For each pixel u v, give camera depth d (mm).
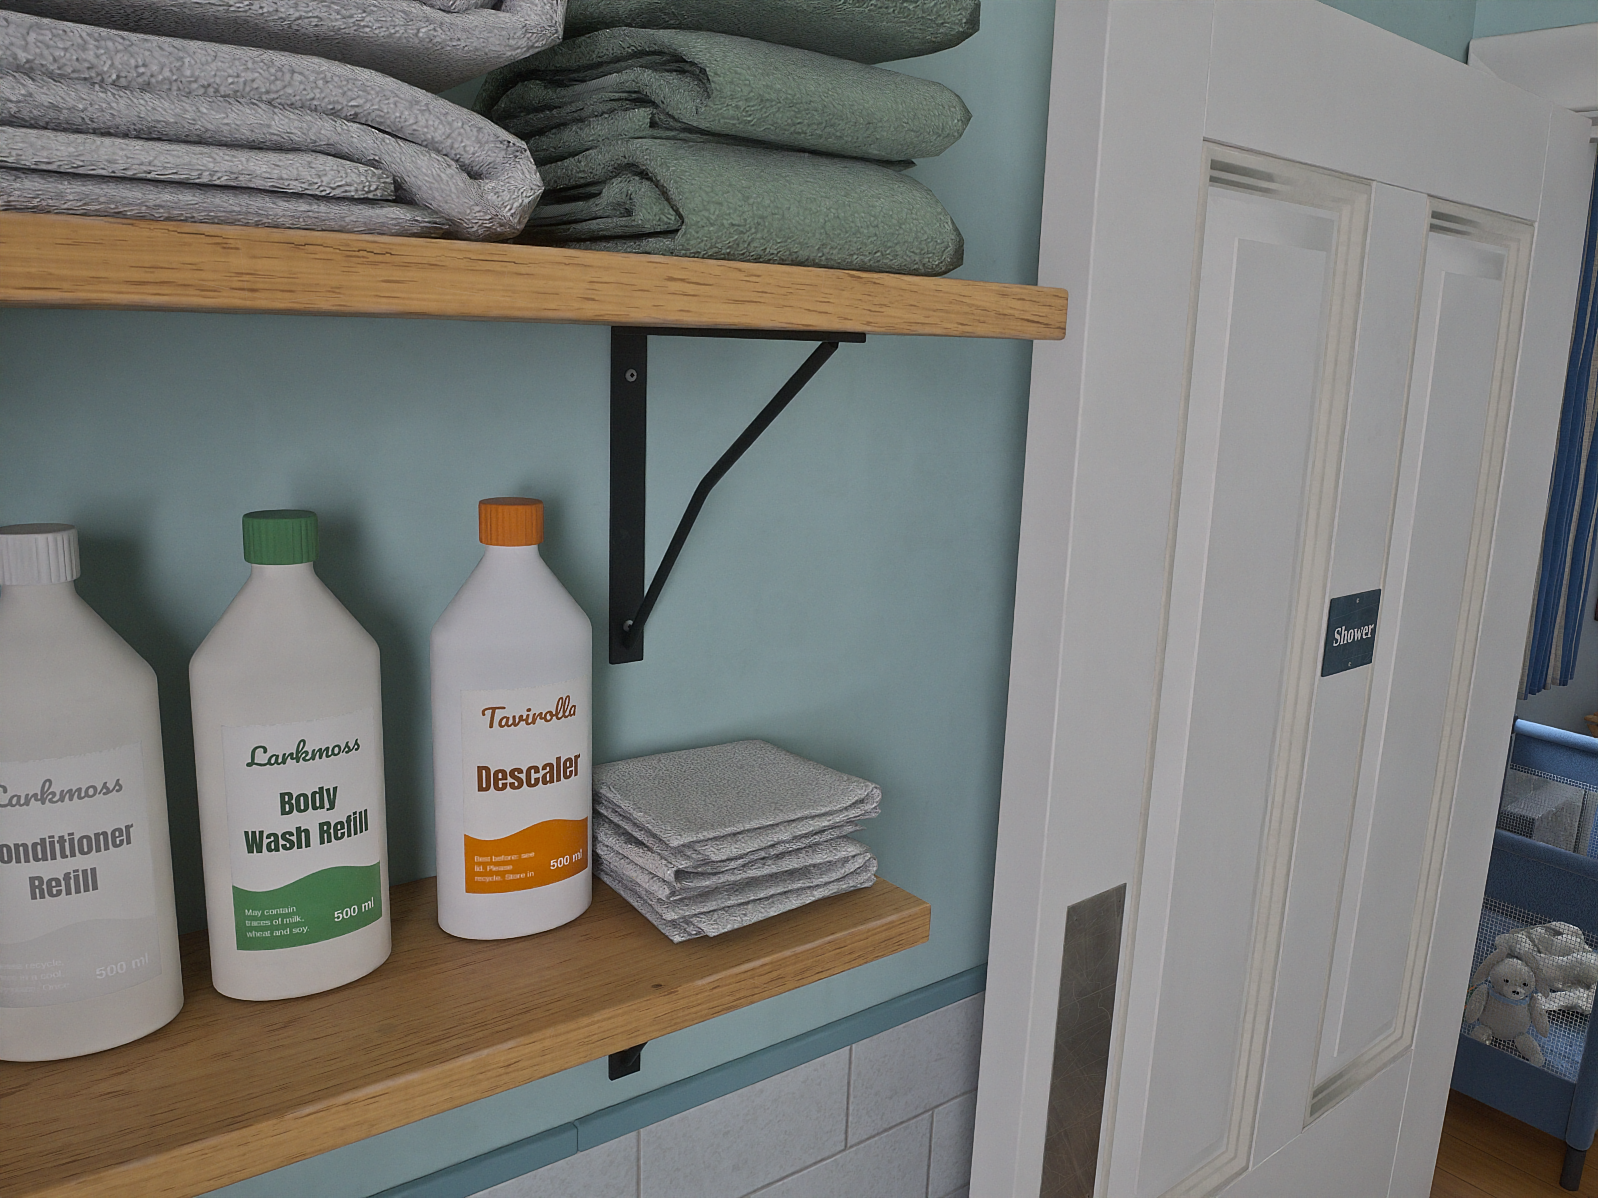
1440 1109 1623
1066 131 783
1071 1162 955
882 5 544
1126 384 824
